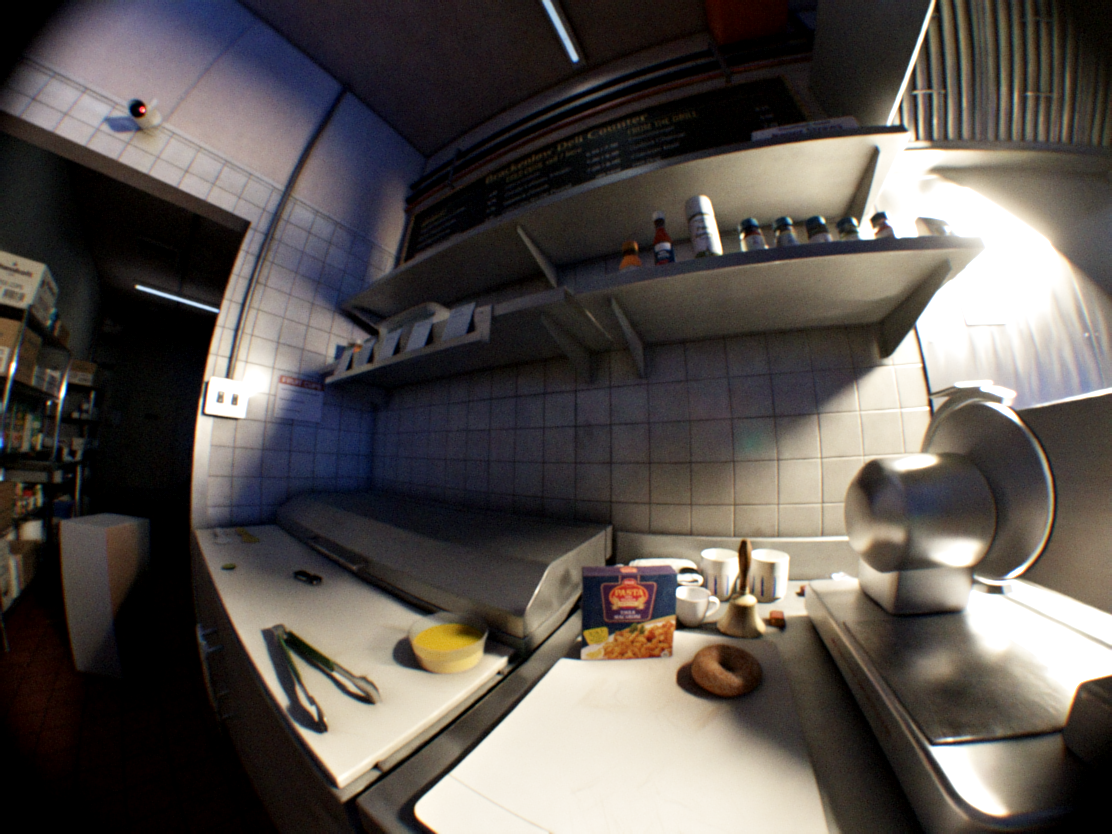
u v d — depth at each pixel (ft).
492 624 1.435
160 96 1.380
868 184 1.530
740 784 0.500
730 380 2.404
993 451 0.696
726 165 1.801
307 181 3.321
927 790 0.241
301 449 3.490
